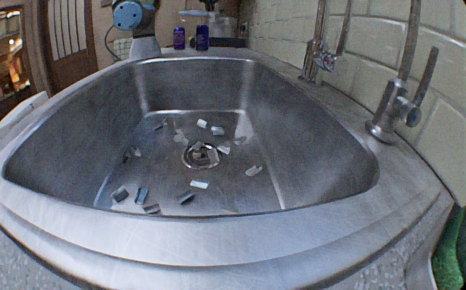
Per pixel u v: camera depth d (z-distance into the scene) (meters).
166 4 1.056
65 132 0.163
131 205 0.228
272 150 0.318
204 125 0.423
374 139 0.116
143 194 0.238
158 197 0.249
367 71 0.179
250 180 0.294
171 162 0.320
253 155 0.353
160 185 0.270
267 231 0.054
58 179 0.141
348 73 0.224
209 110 0.517
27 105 0.706
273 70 0.321
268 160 0.334
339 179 0.137
